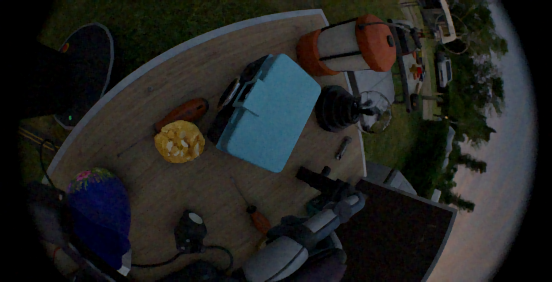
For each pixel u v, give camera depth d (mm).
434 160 2354
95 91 361
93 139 123
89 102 348
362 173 458
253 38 226
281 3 983
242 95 161
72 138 95
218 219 245
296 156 306
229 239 262
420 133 3308
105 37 320
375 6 1711
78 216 65
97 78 353
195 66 193
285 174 300
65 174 82
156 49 662
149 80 163
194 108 182
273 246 71
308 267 61
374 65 174
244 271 59
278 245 71
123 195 125
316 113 308
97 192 80
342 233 333
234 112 161
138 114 163
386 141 2186
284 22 246
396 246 229
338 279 62
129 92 150
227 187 246
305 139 310
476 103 10324
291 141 180
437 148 2536
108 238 95
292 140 180
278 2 969
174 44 712
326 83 316
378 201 360
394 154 2518
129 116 155
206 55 197
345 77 344
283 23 245
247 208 262
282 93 164
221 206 245
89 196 68
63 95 209
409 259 182
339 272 60
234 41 212
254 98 146
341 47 193
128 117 155
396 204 321
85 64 287
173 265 203
